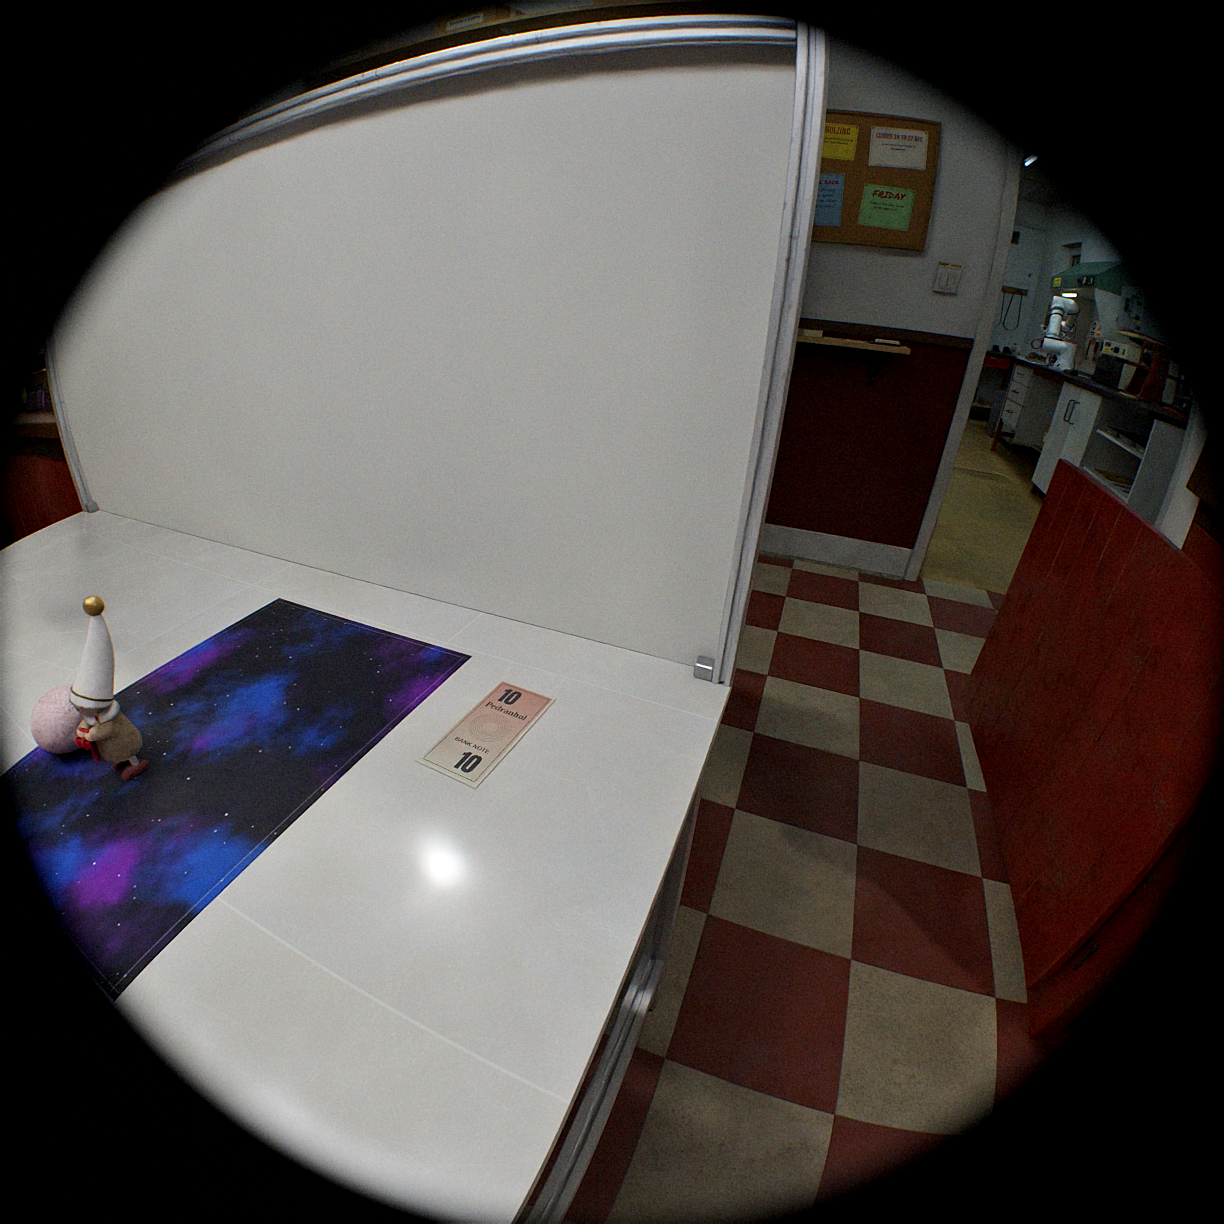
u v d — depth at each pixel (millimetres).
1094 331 4067
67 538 840
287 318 569
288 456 672
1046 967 835
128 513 911
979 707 1464
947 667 1897
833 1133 757
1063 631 1090
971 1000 935
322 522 705
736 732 1587
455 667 570
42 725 393
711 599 539
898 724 1632
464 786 437
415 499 624
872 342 1952
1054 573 1175
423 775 445
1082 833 860
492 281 467
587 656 596
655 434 481
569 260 435
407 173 444
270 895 344
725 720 1630
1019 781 1142
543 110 382
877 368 2129
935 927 1074
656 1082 838
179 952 301
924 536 2365
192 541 829
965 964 999
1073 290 3767
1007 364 5990
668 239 400
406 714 505
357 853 378
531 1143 237
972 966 994
